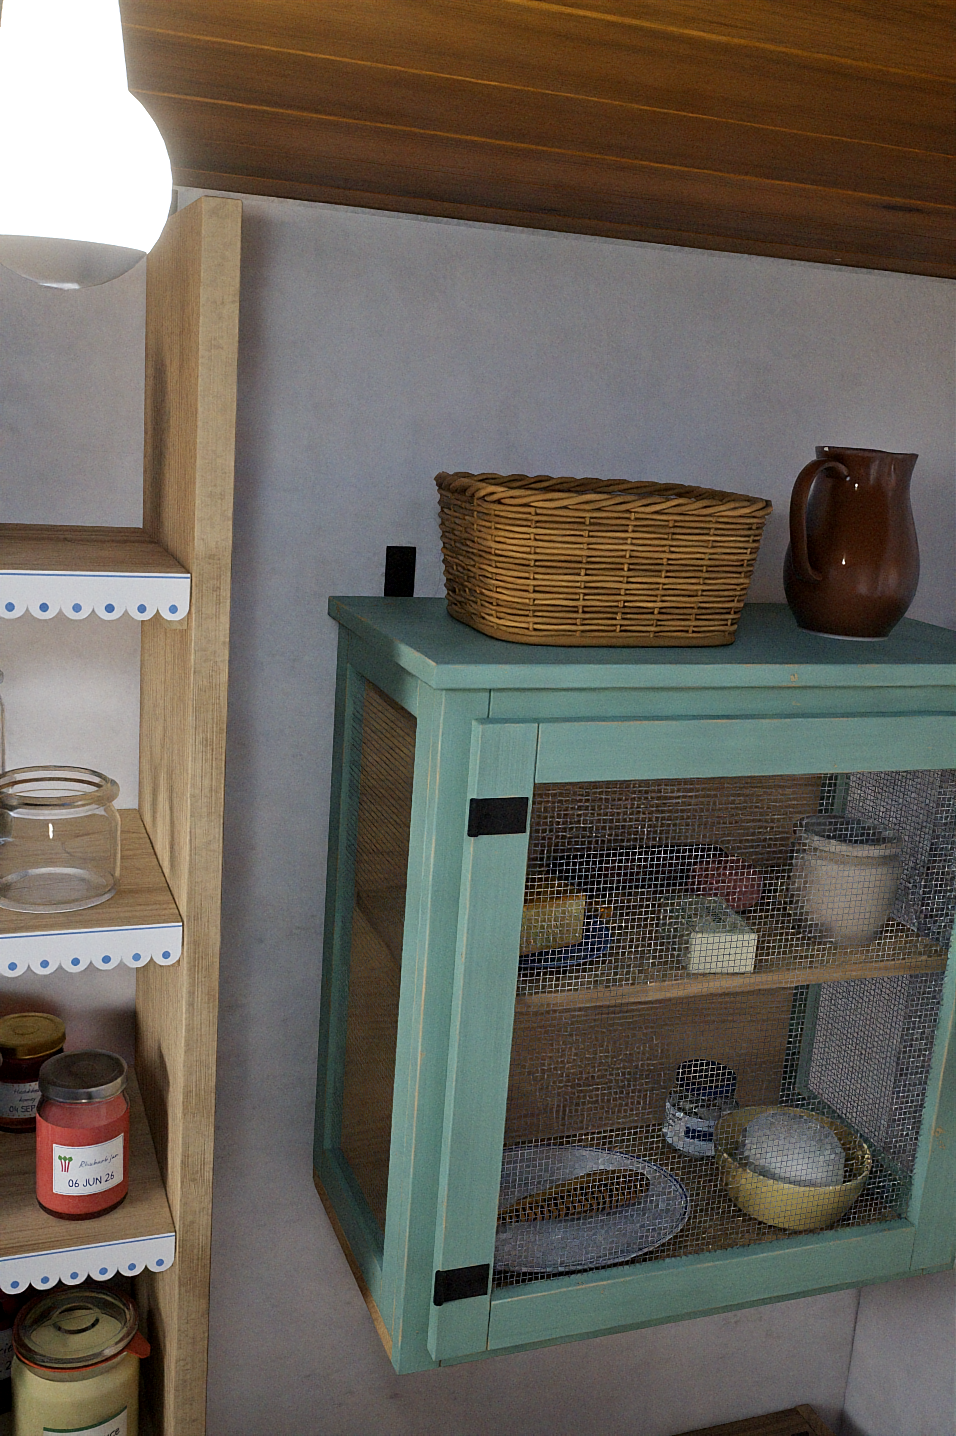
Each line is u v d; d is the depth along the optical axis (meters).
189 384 1.001
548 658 1.104
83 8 0.370
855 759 1.195
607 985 1.233
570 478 1.335
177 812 1.089
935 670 1.212
